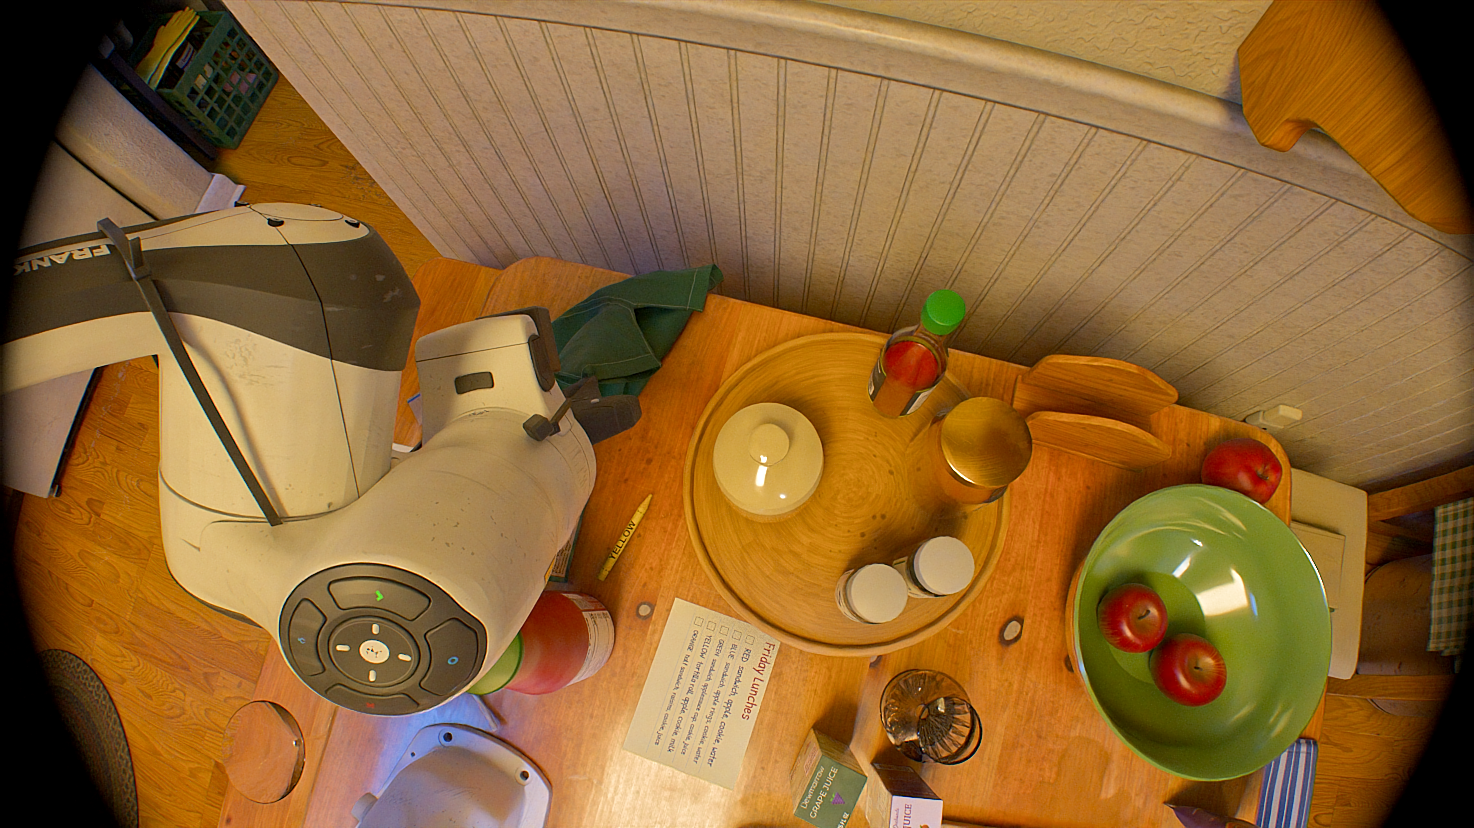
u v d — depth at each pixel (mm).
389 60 744
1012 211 734
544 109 775
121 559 1372
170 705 1278
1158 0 450
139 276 178
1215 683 506
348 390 244
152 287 184
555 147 849
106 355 181
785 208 849
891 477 599
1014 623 588
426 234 1224
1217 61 480
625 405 433
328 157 1665
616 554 607
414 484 249
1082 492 620
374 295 240
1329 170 517
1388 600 1044
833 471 602
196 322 200
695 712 574
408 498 240
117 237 183
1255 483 553
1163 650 533
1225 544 565
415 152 941
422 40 698
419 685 225
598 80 703
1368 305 679
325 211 249
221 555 229
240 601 231
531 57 691
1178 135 548
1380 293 653
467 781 516
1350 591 841
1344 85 324
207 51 1486
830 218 844
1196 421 636
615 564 613
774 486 512
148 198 1416
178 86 1437
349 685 219
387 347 253
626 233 1025
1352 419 936
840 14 541
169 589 1351
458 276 1040
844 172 750
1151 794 541
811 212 842
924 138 664
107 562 1370
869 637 561
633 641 593
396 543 217
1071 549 605
